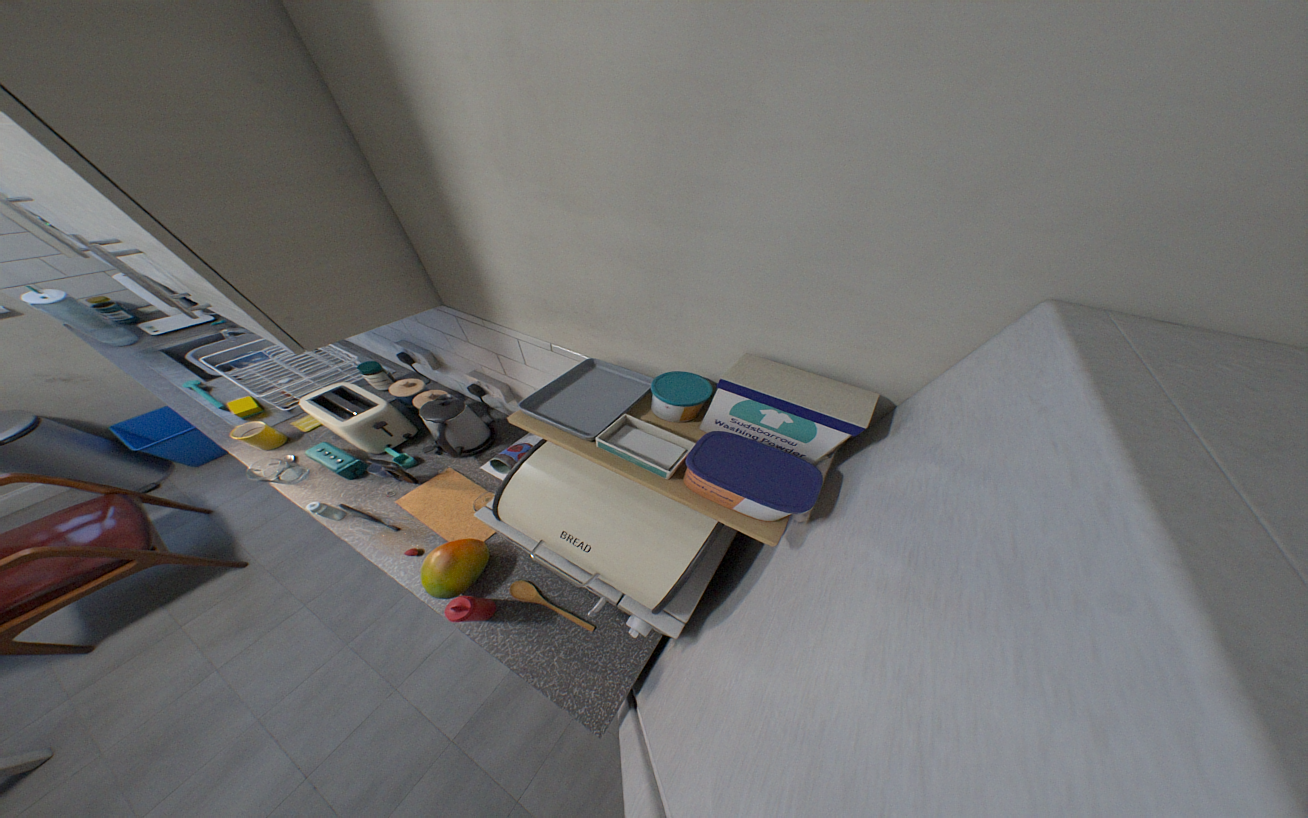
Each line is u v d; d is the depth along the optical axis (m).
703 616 0.609
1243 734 0.081
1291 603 0.103
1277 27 0.164
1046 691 0.117
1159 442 0.154
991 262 0.280
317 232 0.552
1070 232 0.246
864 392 0.412
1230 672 0.089
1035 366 0.234
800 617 0.299
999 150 0.233
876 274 0.326
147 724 1.151
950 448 0.261
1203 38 0.174
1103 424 0.163
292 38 0.428
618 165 0.364
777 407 0.409
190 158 0.419
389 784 1.080
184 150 0.412
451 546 0.757
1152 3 0.174
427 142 0.463
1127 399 0.177
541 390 0.562
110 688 1.213
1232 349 0.226
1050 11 0.188
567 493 0.555
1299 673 0.089
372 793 1.065
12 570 1.110
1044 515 0.158
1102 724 0.100
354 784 1.077
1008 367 0.262
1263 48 0.169
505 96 0.366
